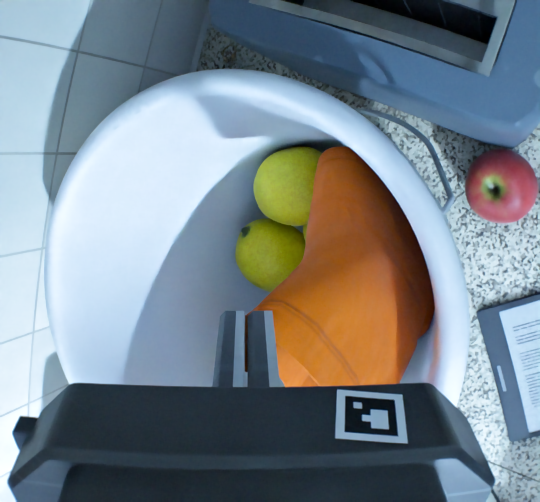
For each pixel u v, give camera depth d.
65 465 0.094
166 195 0.413
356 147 0.236
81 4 0.397
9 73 0.362
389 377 0.258
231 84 0.258
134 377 0.390
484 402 0.487
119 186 0.357
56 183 0.460
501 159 0.394
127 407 0.107
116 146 0.316
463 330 0.225
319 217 0.293
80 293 0.367
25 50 0.367
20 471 0.098
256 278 0.497
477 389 0.488
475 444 0.111
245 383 0.458
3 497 0.529
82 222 0.350
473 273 0.476
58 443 0.096
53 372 0.554
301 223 0.432
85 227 0.354
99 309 0.383
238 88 0.257
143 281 0.427
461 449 0.098
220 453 0.097
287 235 0.494
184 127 0.330
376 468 0.096
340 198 0.308
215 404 0.110
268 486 0.092
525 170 0.388
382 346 0.252
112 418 0.104
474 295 0.478
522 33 0.264
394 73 0.305
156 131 0.320
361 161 0.359
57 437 0.097
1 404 0.486
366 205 0.309
